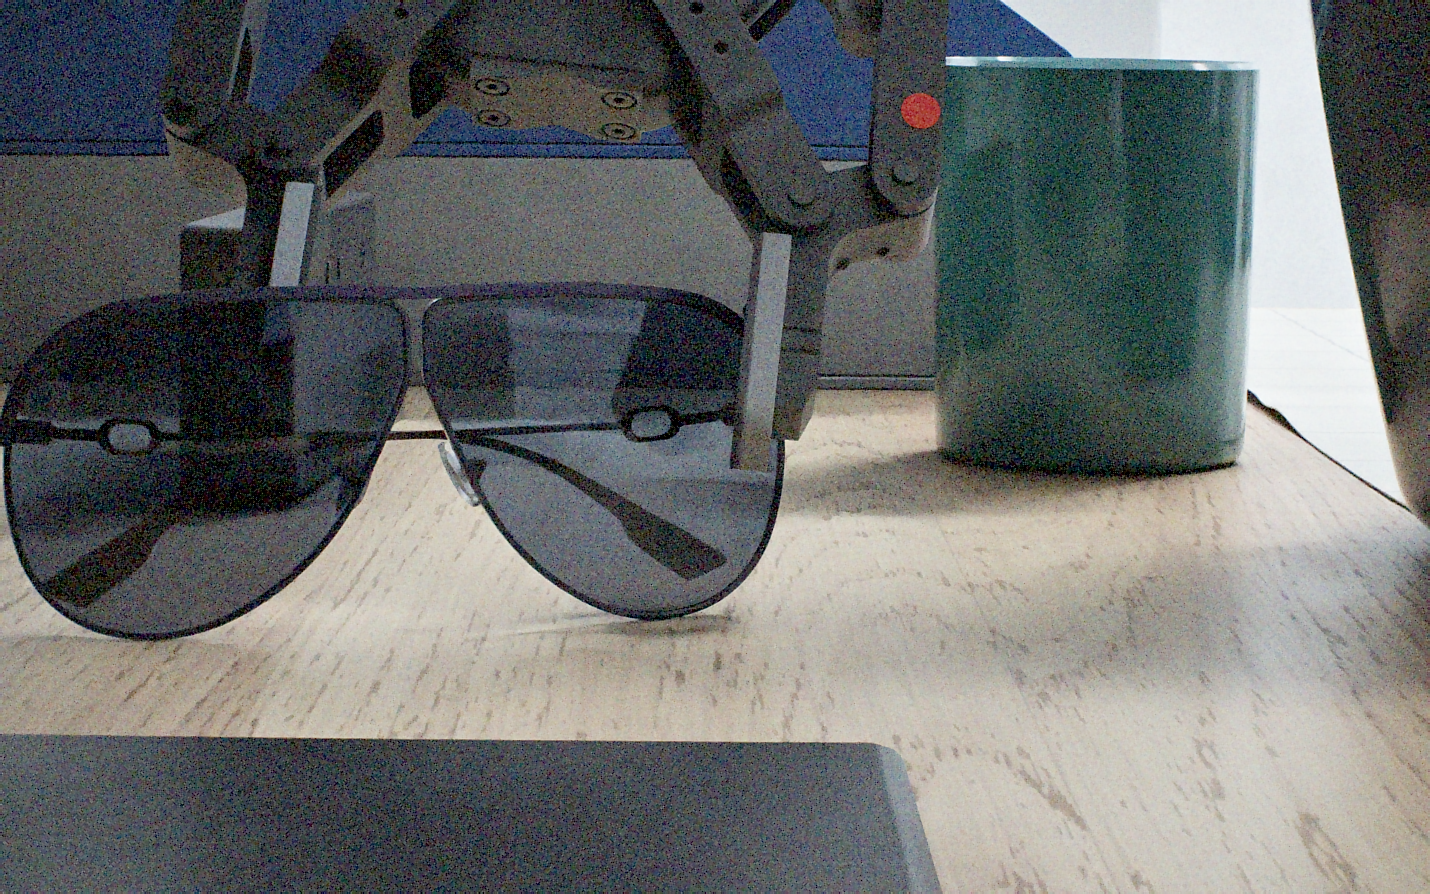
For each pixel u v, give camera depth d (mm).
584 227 1058
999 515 808
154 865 422
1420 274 703
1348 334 1252
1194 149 871
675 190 1057
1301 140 3232
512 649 636
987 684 608
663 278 1060
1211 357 882
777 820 450
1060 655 635
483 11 668
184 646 635
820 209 655
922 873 426
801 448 925
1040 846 491
